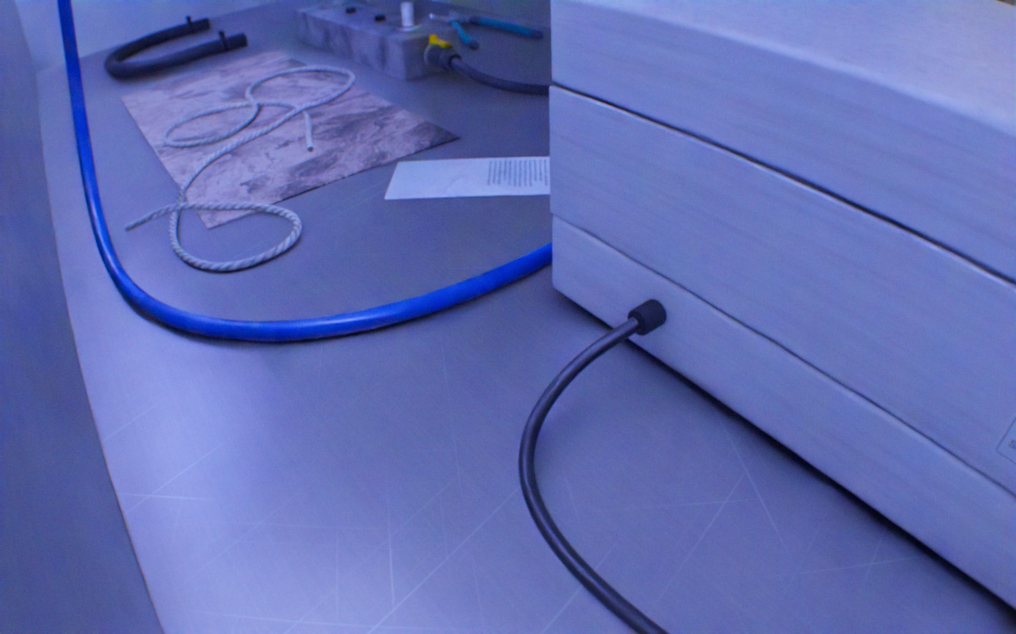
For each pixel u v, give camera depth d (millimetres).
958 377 195
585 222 330
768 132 221
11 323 213
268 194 510
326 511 271
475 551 255
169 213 500
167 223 486
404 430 308
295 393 330
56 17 1025
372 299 393
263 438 305
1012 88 178
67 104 805
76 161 617
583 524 264
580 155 311
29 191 409
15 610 102
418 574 247
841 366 236
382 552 255
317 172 538
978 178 165
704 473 281
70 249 463
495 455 295
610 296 339
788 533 253
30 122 595
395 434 307
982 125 158
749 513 263
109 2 1080
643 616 222
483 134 591
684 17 231
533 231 450
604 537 258
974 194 168
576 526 263
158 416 317
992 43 231
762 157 228
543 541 258
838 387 241
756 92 218
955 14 277
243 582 242
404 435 306
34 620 109
